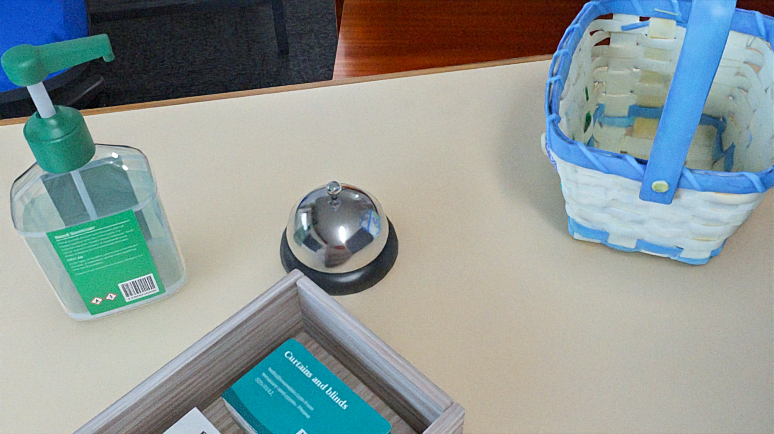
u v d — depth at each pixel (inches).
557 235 21.33
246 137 24.52
